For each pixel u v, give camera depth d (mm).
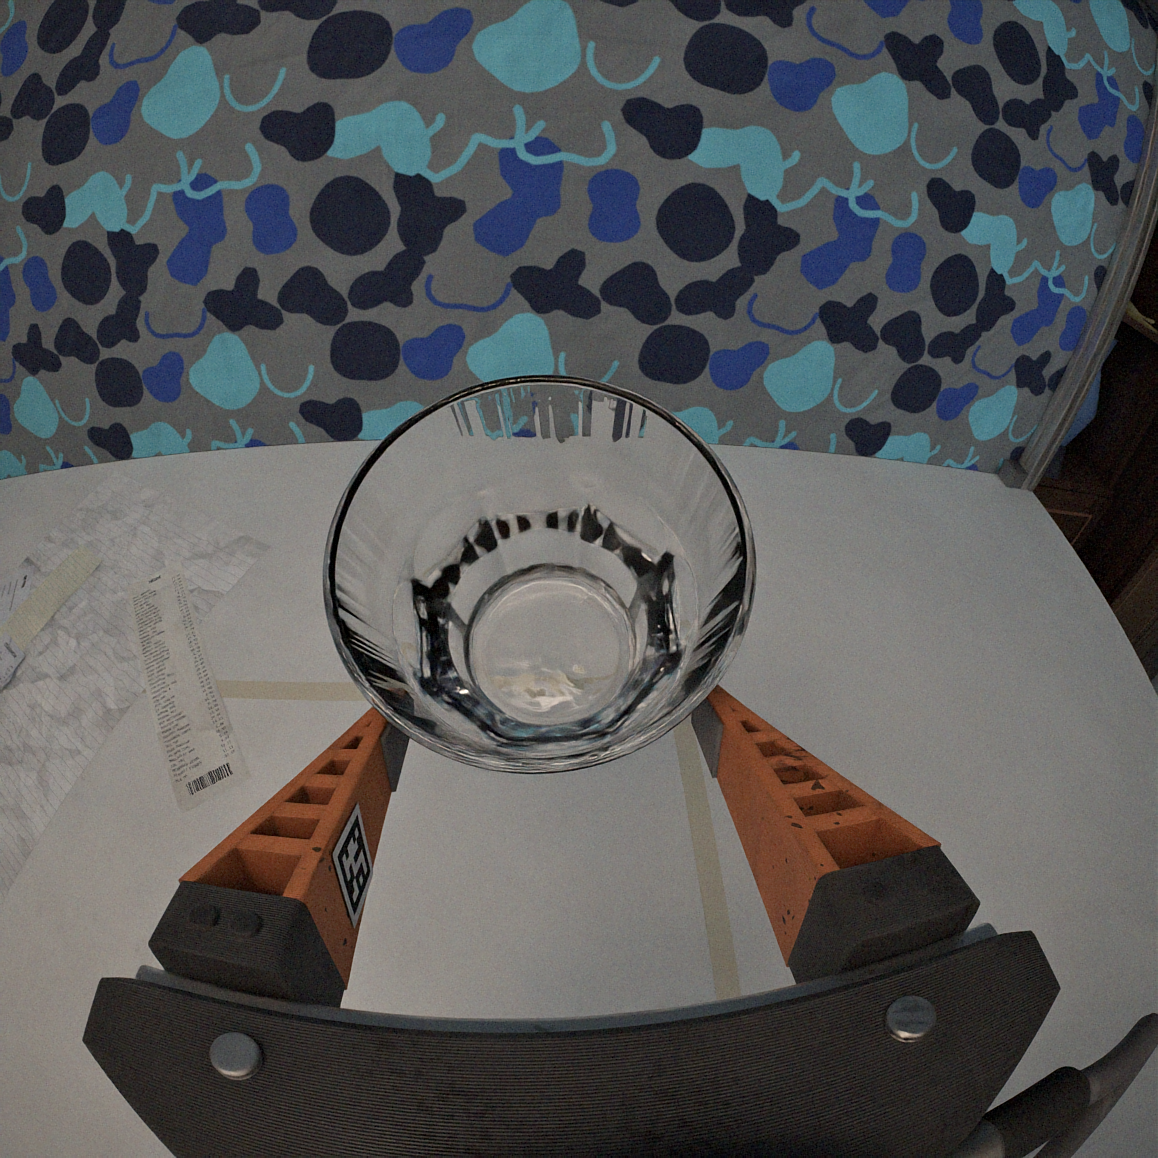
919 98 303
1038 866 298
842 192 383
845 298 461
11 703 304
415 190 370
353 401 509
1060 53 217
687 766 350
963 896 56
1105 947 243
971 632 443
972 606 465
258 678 361
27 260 307
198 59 237
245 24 227
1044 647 439
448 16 262
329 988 61
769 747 101
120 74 216
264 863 70
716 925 284
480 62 296
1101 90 229
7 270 304
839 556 489
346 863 77
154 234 342
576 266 435
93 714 318
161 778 300
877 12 246
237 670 362
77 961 204
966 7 217
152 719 326
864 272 440
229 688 352
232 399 484
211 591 404
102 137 255
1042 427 563
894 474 590
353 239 393
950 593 473
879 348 501
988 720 383
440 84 306
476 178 369
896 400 549
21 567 394
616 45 292
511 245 416
